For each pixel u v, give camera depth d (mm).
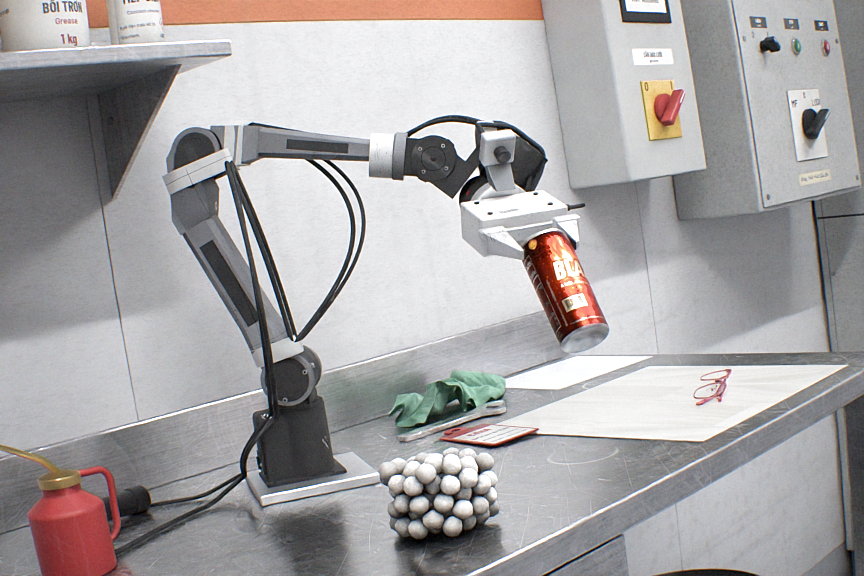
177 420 1486
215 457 1524
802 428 1379
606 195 2186
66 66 1172
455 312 1888
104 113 1445
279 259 1648
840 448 2810
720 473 1241
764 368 1633
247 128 1314
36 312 1380
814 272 2772
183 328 1530
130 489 1323
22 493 1324
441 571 982
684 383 1624
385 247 1789
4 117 1359
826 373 1524
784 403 1400
